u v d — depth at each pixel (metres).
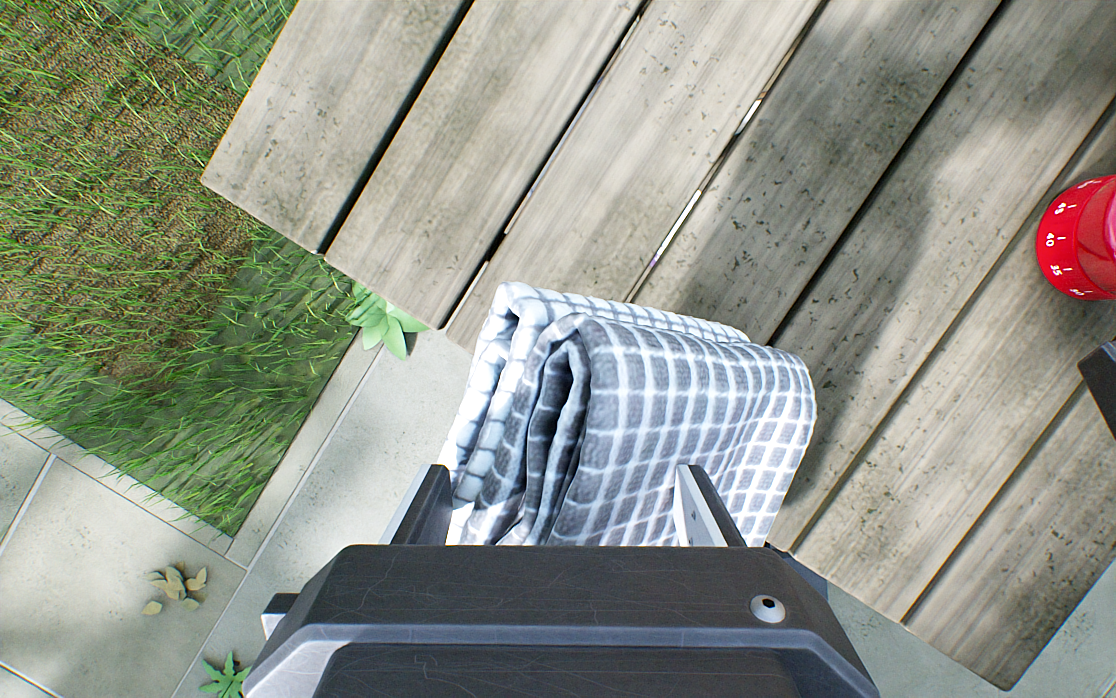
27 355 1.037
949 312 0.319
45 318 1.085
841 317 0.320
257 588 1.145
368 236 0.319
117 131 1.045
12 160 1.039
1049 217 0.303
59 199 1.058
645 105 0.310
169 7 1.029
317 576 0.122
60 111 1.041
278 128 0.314
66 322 1.059
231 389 1.100
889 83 0.306
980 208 0.312
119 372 1.096
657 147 0.312
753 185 0.313
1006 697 1.144
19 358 1.080
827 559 0.334
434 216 0.317
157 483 1.122
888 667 1.142
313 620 0.102
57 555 1.145
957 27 0.303
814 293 0.319
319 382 1.096
